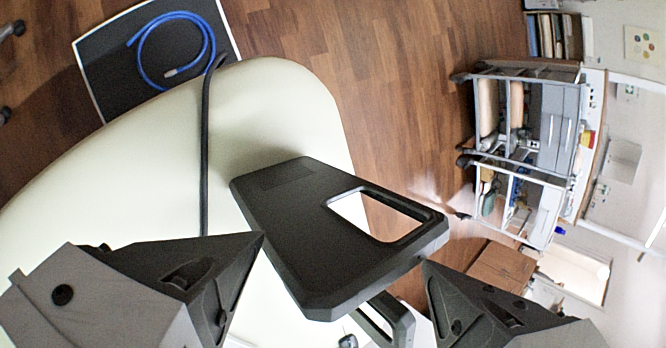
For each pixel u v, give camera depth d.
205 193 0.191
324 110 0.249
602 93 0.852
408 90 1.216
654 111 1.136
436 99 1.374
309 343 0.341
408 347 0.141
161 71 0.441
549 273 4.722
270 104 0.211
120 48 0.361
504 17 1.756
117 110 0.404
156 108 0.169
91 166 0.136
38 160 0.388
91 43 0.309
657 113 1.098
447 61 1.350
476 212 1.783
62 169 0.123
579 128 0.846
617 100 1.579
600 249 2.104
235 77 0.197
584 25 1.533
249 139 0.208
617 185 1.997
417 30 1.137
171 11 0.395
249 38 0.724
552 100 0.914
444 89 1.398
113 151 0.147
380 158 1.233
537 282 2.311
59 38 0.332
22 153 0.336
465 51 1.446
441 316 0.076
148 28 0.379
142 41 0.383
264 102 0.208
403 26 1.077
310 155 0.248
